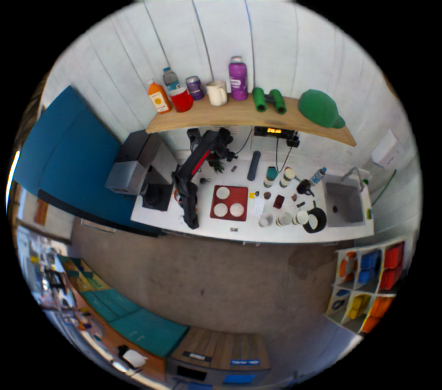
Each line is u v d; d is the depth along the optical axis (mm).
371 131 311
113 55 215
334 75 212
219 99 425
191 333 953
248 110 419
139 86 460
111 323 576
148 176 850
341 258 1064
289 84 380
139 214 945
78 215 519
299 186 758
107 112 594
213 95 409
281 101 359
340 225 637
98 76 299
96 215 677
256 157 813
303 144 707
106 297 1040
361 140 429
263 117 392
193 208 652
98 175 682
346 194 857
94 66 215
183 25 167
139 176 600
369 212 552
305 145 709
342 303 695
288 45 195
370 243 756
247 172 930
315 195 769
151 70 380
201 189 937
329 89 298
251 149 884
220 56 327
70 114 317
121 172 570
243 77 347
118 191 611
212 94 406
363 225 561
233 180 923
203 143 513
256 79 409
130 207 1049
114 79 369
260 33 182
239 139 813
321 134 346
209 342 805
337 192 876
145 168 642
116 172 581
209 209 869
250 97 461
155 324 959
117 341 396
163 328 926
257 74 383
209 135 519
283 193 823
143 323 883
